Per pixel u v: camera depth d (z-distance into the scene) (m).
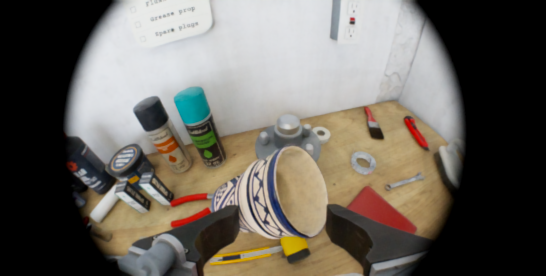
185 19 0.268
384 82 0.524
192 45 0.317
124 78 0.312
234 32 0.323
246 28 0.323
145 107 0.276
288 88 0.450
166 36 0.277
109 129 0.377
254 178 0.128
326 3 0.316
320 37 0.371
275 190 0.105
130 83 0.324
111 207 0.315
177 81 0.359
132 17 0.231
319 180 0.161
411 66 0.501
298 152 0.155
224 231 0.111
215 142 0.367
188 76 0.359
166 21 0.259
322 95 0.494
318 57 0.407
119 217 0.305
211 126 0.341
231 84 0.402
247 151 0.444
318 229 0.121
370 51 0.424
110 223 0.291
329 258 0.237
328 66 0.431
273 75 0.414
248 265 0.242
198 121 0.310
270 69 0.401
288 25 0.338
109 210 0.311
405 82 0.549
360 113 0.532
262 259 0.248
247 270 0.235
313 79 0.449
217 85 0.394
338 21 0.320
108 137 0.391
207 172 0.400
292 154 0.156
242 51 0.355
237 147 0.459
